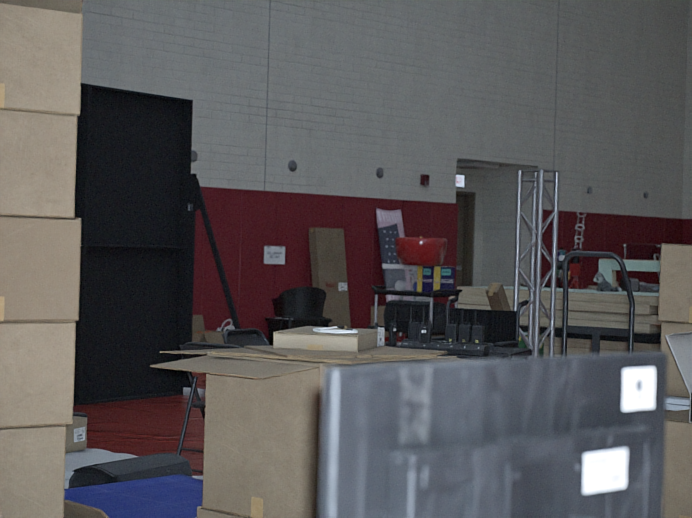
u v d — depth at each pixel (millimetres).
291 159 18861
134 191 11988
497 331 9256
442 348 7931
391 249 19868
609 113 24053
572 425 1615
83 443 7568
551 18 22833
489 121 21786
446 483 1423
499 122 21959
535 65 22567
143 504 5746
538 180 13588
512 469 1486
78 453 7466
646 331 14925
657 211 25180
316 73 19148
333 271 19098
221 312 17985
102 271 11707
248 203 18260
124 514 5524
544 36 22714
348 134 19613
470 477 1448
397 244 14048
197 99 17700
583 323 15360
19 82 3723
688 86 25708
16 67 3717
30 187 3737
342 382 1367
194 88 17662
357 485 1384
